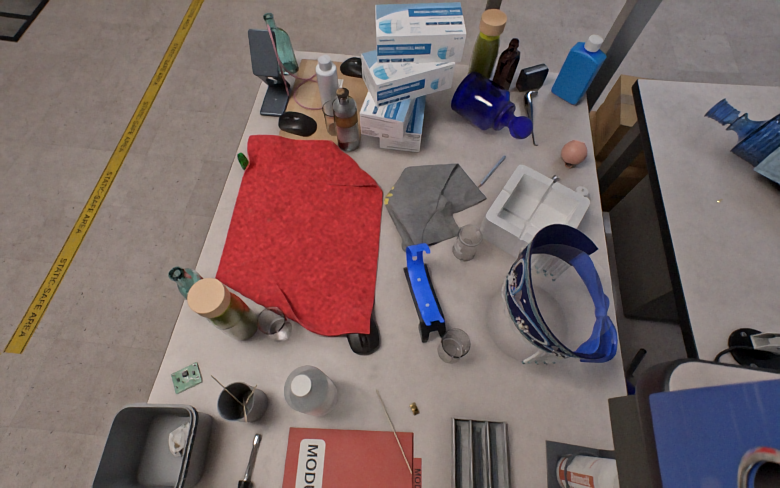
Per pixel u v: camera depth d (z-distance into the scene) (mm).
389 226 926
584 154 956
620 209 1472
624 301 1380
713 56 2312
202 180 1959
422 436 734
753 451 151
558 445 724
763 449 147
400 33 813
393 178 985
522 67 2290
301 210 941
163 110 2161
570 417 747
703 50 2335
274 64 986
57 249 1799
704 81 2229
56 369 1572
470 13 2502
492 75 1139
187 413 746
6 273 1751
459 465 708
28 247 1804
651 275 1248
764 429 149
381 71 859
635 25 1036
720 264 881
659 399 204
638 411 236
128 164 2004
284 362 793
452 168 979
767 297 848
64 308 1679
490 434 732
